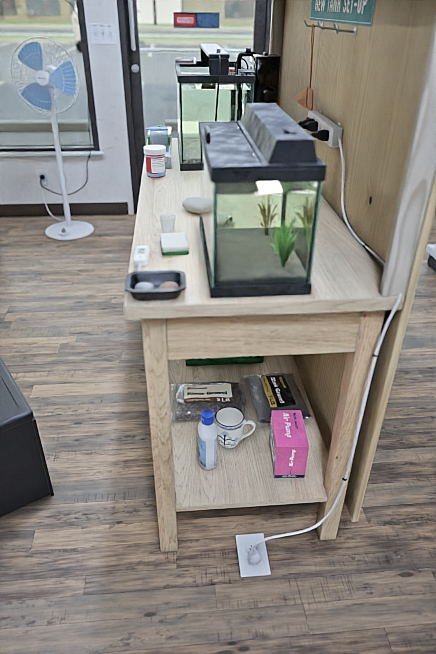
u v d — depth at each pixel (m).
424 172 0.916
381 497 1.674
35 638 1.290
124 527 1.566
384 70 1.118
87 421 1.960
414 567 1.467
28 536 1.536
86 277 2.986
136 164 3.750
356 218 1.324
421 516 1.614
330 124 1.440
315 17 1.618
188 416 1.669
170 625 1.321
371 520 1.599
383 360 1.184
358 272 1.149
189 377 1.878
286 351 1.147
